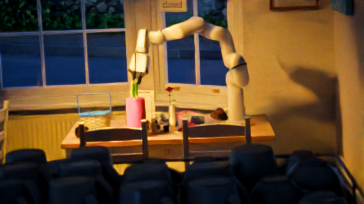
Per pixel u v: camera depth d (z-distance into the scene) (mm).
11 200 1276
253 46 5979
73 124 6413
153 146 5296
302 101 6028
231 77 5506
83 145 5068
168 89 5628
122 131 5055
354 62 5219
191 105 6203
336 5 5501
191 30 5399
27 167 1384
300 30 5959
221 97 6140
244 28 5962
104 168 1464
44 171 1464
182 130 5043
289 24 5954
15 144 6438
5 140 5977
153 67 6421
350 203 1464
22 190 1293
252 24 5957
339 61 5774
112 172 1456
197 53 6237
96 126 5514
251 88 6020
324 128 6053
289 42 5971
